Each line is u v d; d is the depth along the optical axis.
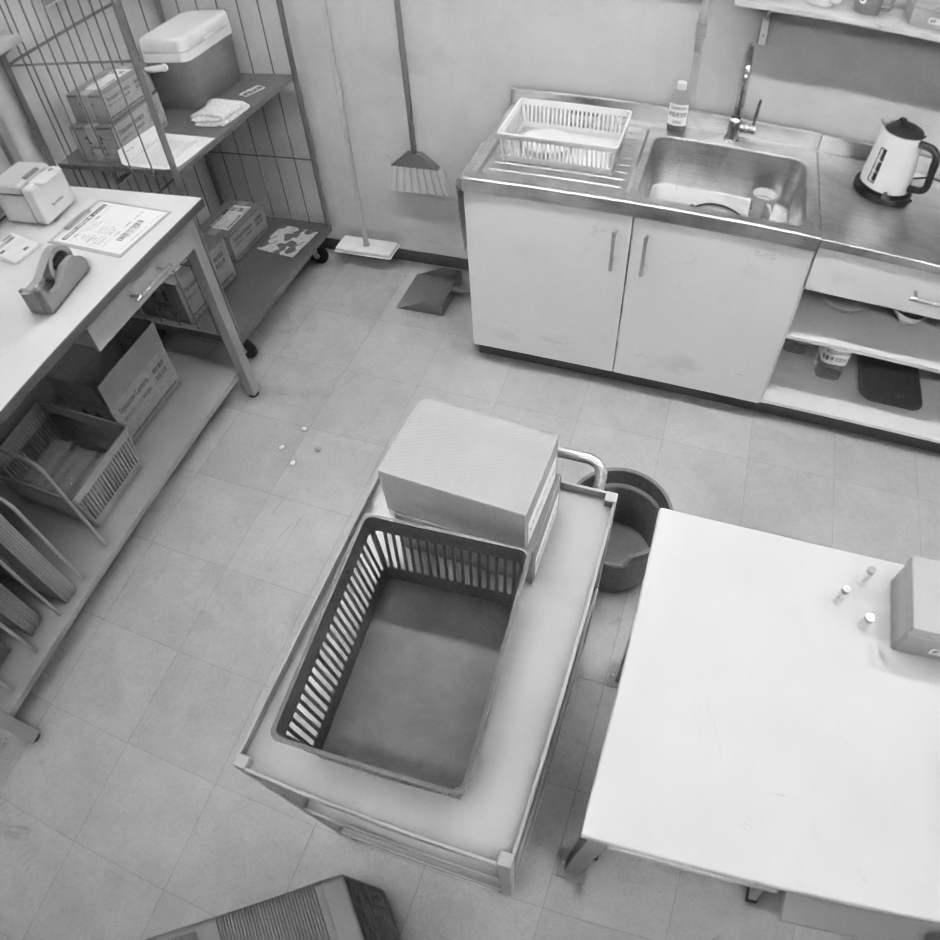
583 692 1.861
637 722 1.039
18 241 1.874
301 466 2.392
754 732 1.015
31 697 1.886
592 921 1.497
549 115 2.281
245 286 2.761
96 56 2.223
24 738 1.750
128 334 2.376
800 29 1.838
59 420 2.250
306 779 0.987
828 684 1.052
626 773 0.991
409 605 1.158
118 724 1.837
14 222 1.982
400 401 2.558
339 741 1.018
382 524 1.081
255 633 2.009
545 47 2.150
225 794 1.716
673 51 2.026
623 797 0.970
